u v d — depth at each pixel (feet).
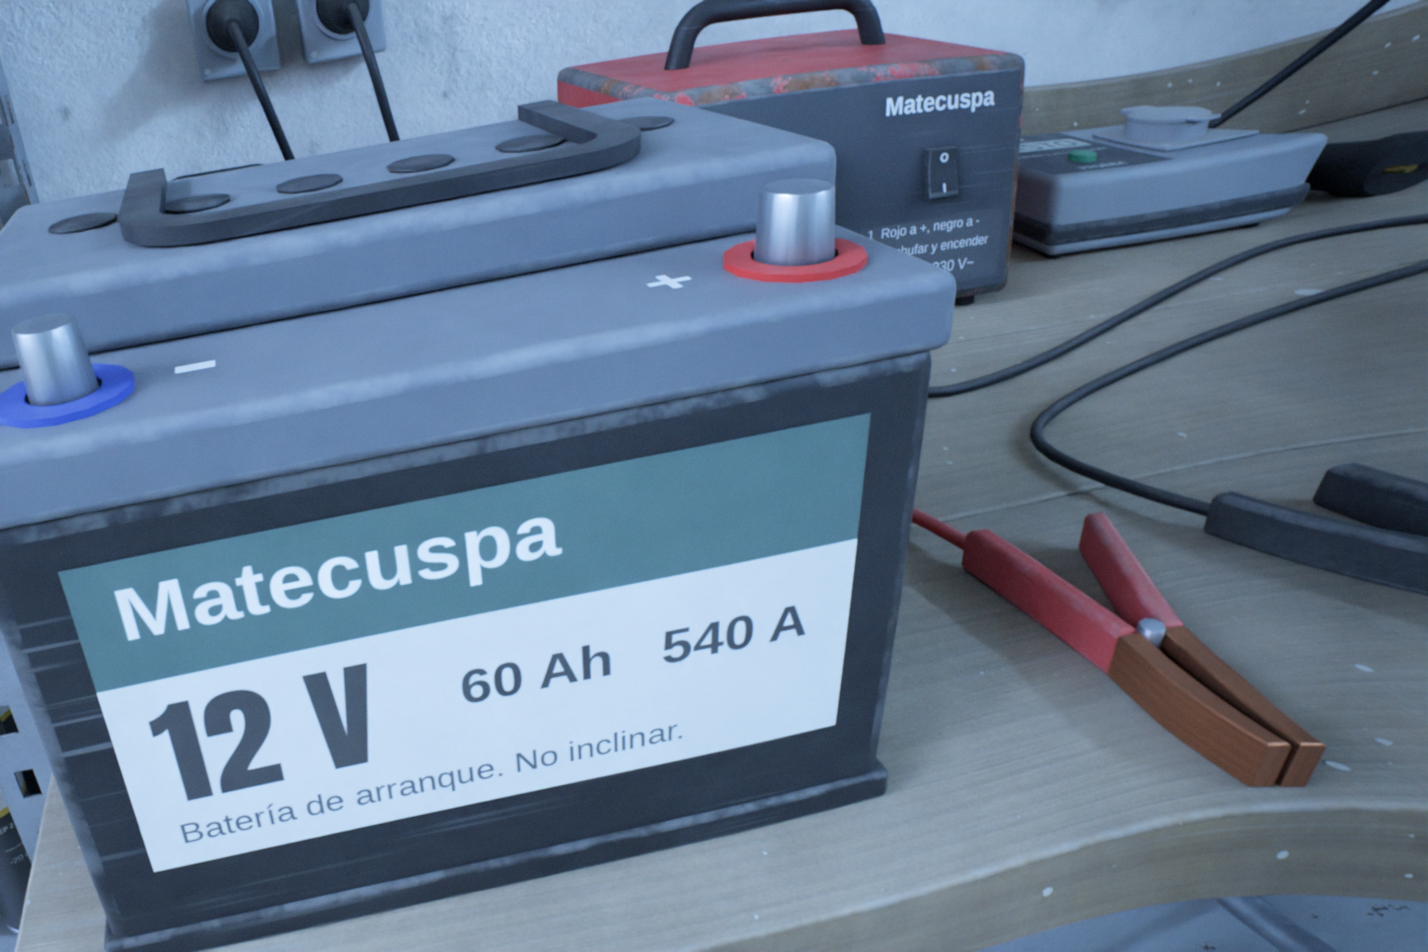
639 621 0.858
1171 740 0.980
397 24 2.695
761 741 0.941
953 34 2.835
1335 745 0.956
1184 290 1.999
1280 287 1.951
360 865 0.943
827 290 0.750
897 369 0.784
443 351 0.755
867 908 0.891
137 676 0.813
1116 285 2.072
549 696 0.881
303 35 2.578
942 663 1.153
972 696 1.097
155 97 2.716
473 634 0.840
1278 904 1.296
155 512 0.752
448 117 2.816
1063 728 1.027
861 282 0.754
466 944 0.926
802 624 0.884
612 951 0.897
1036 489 1.436
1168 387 1.641
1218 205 2.200
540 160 0.873
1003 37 2.848
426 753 0.892
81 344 0.762
